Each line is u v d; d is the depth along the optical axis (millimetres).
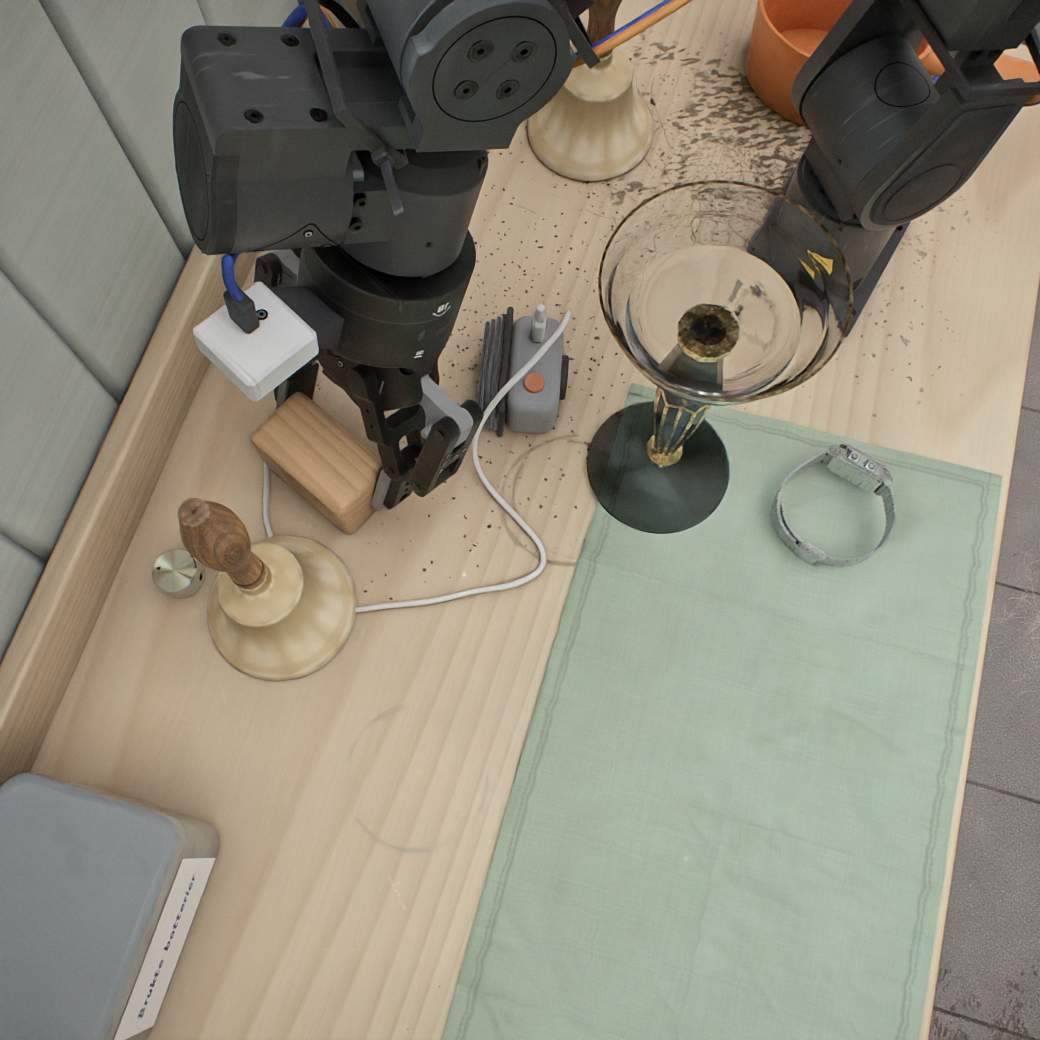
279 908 500
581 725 526
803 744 522
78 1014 413
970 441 578
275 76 334
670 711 528
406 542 561
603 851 506
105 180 470
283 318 401
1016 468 1533
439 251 406
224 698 534
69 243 456
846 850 504
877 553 556
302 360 407
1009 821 1367
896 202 486
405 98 344
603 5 539
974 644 539
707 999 483
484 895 500
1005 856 1352
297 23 353
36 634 495
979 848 1356
